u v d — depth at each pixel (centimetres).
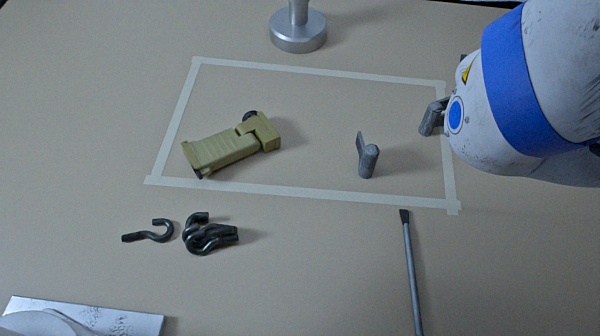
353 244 48.0
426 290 45.2
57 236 47.1
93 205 49.5
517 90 18.2
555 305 44.8
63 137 55.0
